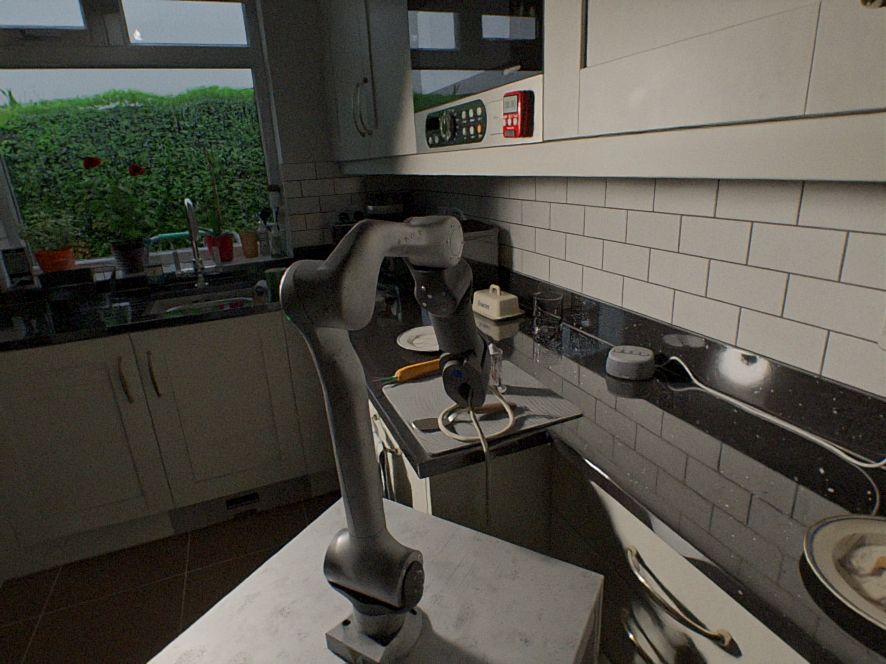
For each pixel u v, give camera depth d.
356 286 0.466
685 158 0.582
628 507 0.712
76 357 1.670
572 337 1.320
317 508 2.128
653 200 1.066
